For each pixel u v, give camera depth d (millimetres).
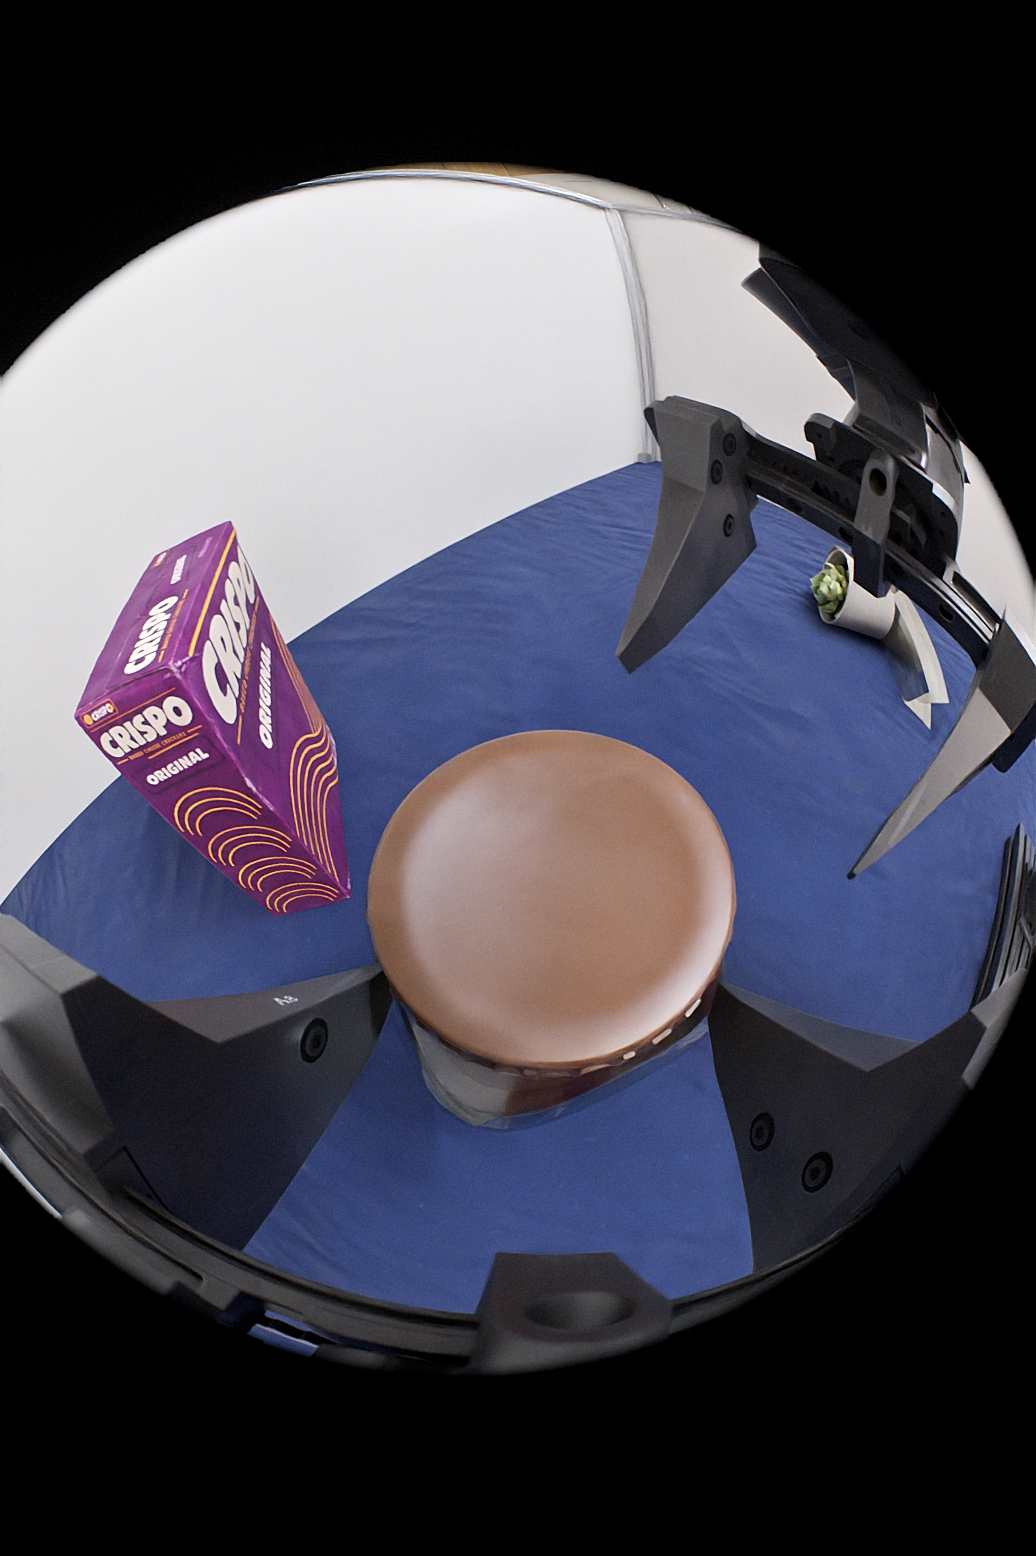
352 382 384
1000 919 167
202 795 223
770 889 284
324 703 458
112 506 305
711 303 381
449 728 413
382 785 389
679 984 70
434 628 498
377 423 436
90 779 429
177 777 211
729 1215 152
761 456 109
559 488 668
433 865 90
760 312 326
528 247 333
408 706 436
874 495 73
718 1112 206
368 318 335
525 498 638
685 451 110
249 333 276
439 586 546
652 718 386
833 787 316
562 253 358
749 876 293
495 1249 174
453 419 488
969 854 234
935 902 229
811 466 92
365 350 364
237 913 339
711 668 410
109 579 344
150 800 217
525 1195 198
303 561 486
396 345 379
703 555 125
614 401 619
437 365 425
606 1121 220
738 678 398
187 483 347
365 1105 246
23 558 259
